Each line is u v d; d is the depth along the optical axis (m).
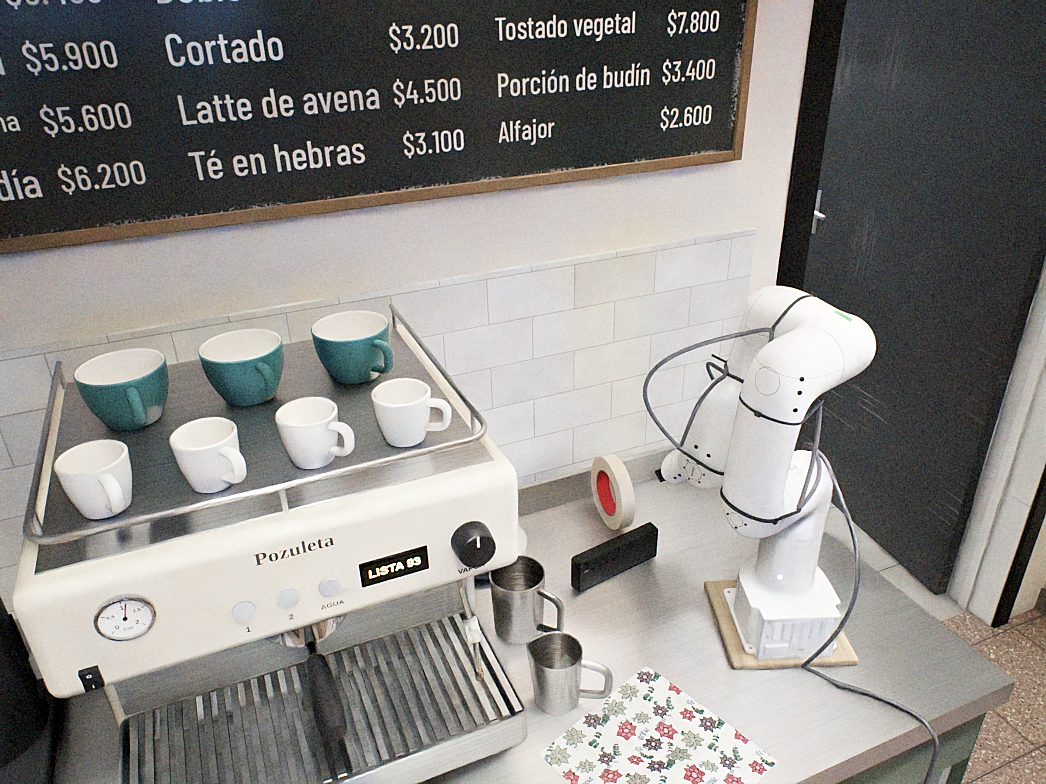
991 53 1.996
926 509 2.466
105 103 0.916
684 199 1.303
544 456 1.403
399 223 1.128
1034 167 1.933
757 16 1.215
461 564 0.827
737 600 1.158
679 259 1.339
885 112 2.367
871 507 2.714
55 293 0.991
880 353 2.551
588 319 1.317
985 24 1.999
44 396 1.028
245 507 0.752
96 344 1.027
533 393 1.336
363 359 0.943
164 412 0.920
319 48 0.981
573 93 1.137
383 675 0.983
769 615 1.076
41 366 1.012
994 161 2.037
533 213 1.205
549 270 1.248
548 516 1.423
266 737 0.959
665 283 1.348
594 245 1.271
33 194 0.926
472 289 1.208
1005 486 2.225
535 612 1.131
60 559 0.691
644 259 1.310
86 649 0.696
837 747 0.991
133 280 1.020
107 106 0.918
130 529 0.726
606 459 1.350
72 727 1.044
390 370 0.945
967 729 1.129
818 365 0.876
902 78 2.284
